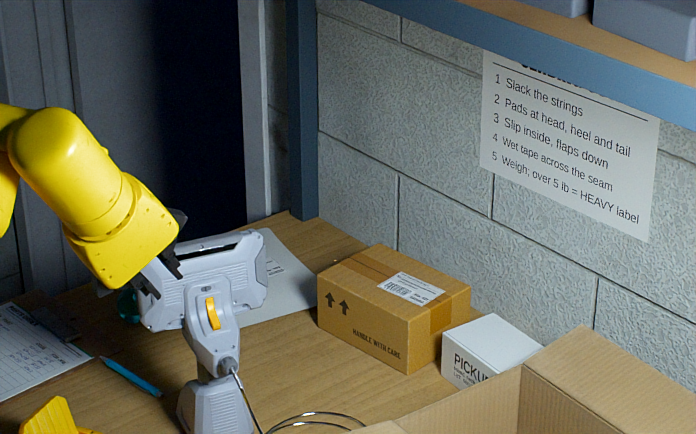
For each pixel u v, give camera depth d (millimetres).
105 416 1725
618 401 1525
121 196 1284
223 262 1608
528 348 1741
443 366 1795
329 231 2171
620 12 1312
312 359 1842
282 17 2129
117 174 1279
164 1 3216
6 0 2994
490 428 1617
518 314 1891
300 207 2190
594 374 1569
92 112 3199
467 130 1857
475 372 1733
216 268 1607
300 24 2038
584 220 1729
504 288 1898
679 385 1531
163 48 3264
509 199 1832
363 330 1840
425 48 1875
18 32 3043
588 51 1258
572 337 1629
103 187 1252
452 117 1874
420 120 1933
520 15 1381
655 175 1609
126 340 1884
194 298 1603
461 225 1932
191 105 3384
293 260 2057
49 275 3348
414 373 1812
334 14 2018
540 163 1756
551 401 1575
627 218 1663
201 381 1653
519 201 1817
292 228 2180
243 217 3641
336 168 2139
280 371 1816
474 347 1743
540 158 1754
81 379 1799
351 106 2056
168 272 1581
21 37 3052
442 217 1961
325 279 1863
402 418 1513
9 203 1223
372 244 2124
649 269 1664
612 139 1642
